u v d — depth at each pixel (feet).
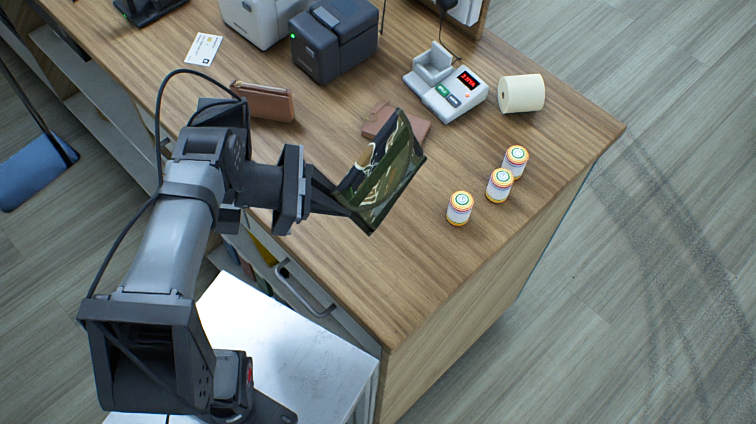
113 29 4.342
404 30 4.407
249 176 2.507
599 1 9.041
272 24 4.132
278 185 2.548
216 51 4.265
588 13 8.913
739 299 6.782
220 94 4.080
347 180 2.703
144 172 6.997
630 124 7.937
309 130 3.953
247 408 2.785
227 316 3.285
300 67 4.212
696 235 7.162
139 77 4.134
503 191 3.603
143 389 1.816
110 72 4.183
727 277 6.909
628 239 7.114
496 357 6.397
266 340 3.226
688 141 7.827
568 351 6.447
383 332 3.308
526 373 6.322
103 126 7.298
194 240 1.961
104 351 1.760
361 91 4.122
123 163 7.050
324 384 3.122
